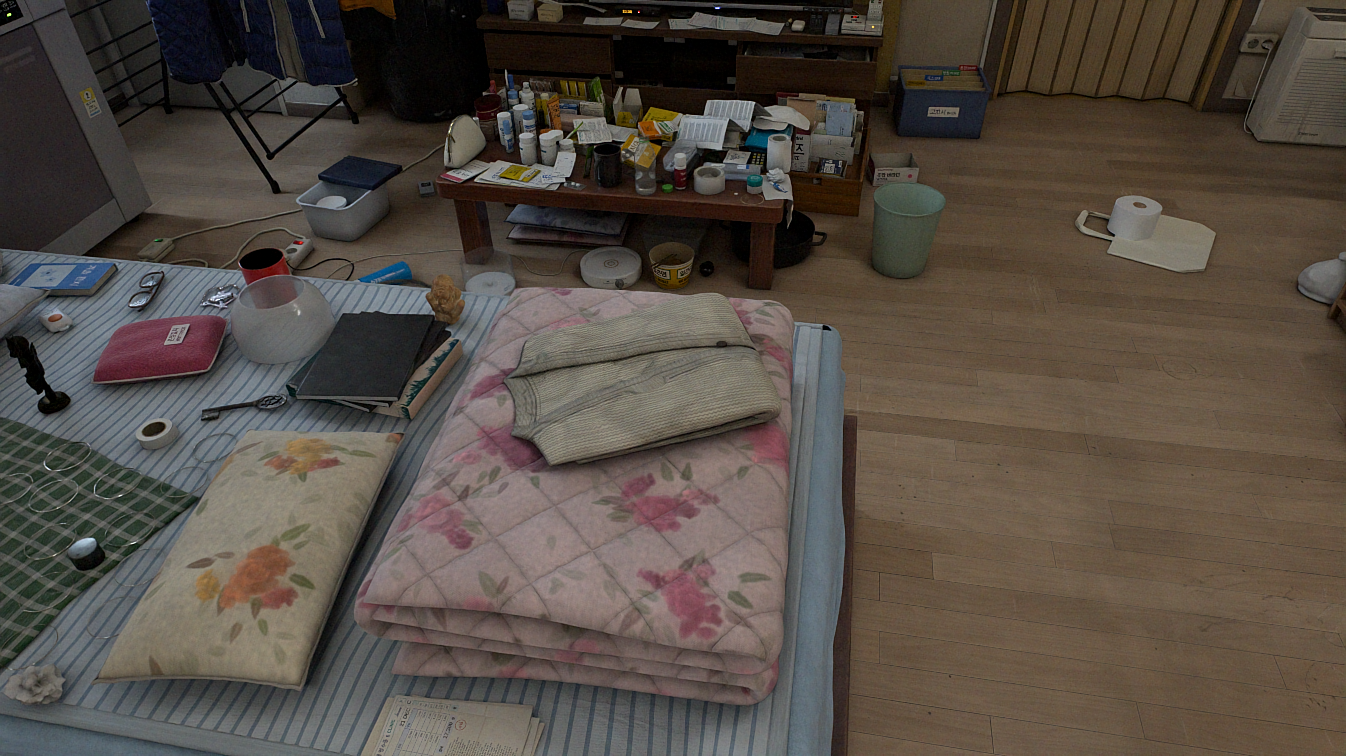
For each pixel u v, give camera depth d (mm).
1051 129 3609
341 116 3780
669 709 1042
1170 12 3571
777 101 3310
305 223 3078
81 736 1037
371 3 2887
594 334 1288
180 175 3387
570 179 2601
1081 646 1717
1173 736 1571
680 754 998
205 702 1055
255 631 1039
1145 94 3792
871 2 3212
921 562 1883
